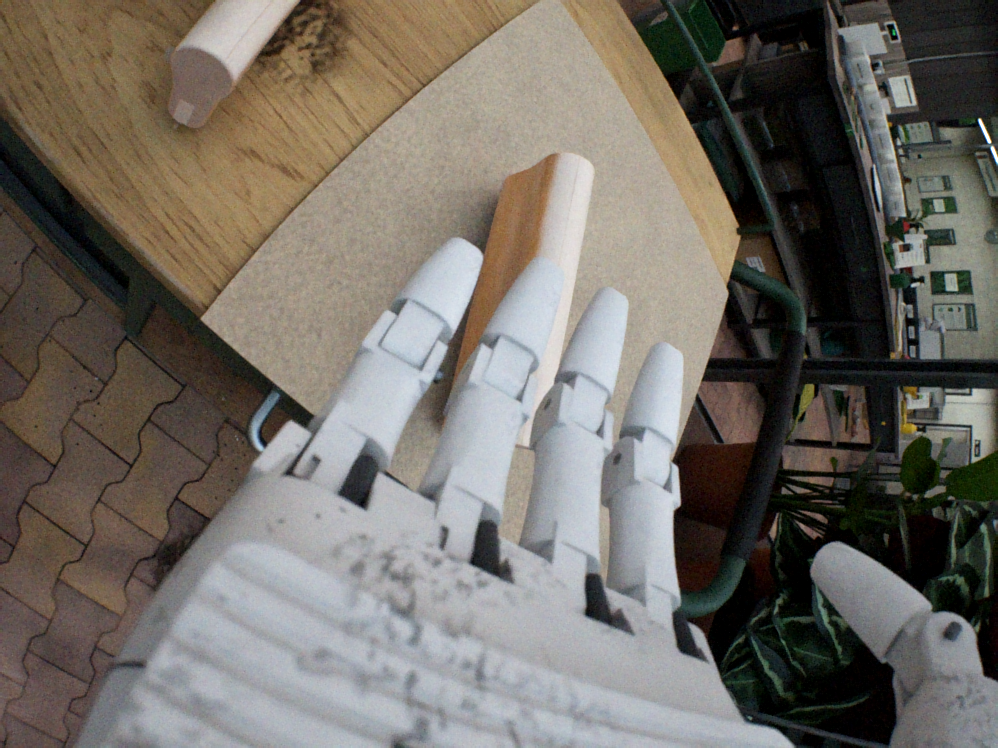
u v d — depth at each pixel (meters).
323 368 0.234
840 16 2.643
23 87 0.124
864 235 1.662
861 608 0.072
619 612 0.069
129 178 0.168
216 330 0.199
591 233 0.366
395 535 0.054
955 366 0.537
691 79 2.092
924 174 7.137
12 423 0.662
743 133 1.713
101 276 0.408
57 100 0.138
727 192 2.150
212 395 0.800
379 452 0.074
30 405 0.690
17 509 0.659
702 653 0.073
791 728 0.432
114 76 0.154
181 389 0.914
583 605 0.072
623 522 0.098
